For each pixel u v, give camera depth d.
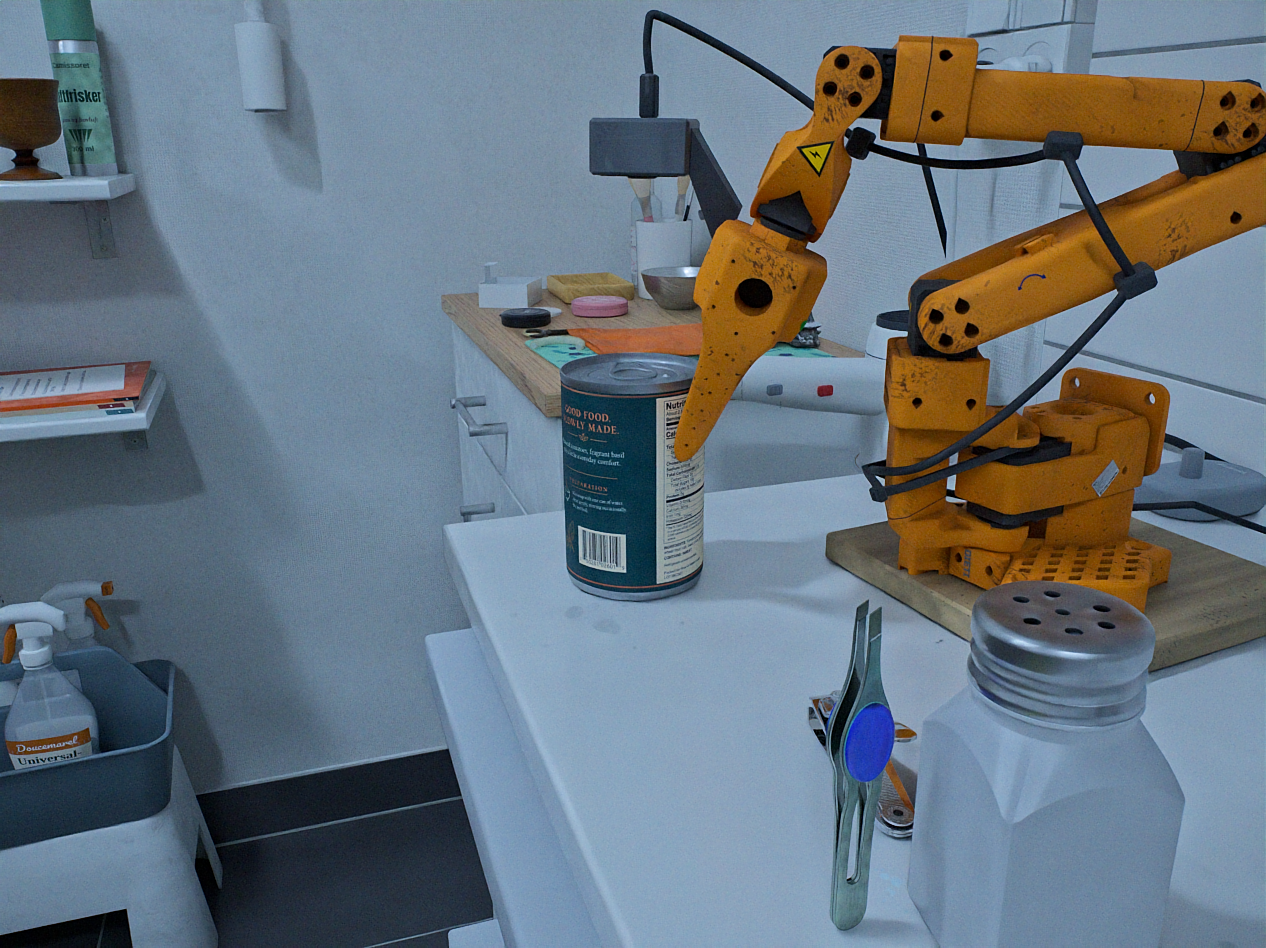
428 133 1.419
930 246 0.916
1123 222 0.376
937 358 0.409
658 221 1.395
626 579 0.467
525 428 1.043
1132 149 0.685
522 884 0.348
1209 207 0.371
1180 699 0.386
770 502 0.595
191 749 1.578
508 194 1.476
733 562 0.514
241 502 1.490
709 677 0.406
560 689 0.399
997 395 0.850
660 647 0.430
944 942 0.266
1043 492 0.427
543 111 1.457
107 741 1.367
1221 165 0.370
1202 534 0.540
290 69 1.344
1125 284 0.369
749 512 0.580
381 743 1.673
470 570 0.509
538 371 0.972
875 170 0.987
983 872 0.242
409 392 1.517
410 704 1.668
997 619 0.239
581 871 0.316
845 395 0.790
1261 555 0.513
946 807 0.259
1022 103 0.371
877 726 0.254
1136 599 0.415
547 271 1.526
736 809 0.328
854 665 0.256
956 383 0.405
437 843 1.628
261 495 1.496
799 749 0.359
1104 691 0.228
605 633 0.443
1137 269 0.370
